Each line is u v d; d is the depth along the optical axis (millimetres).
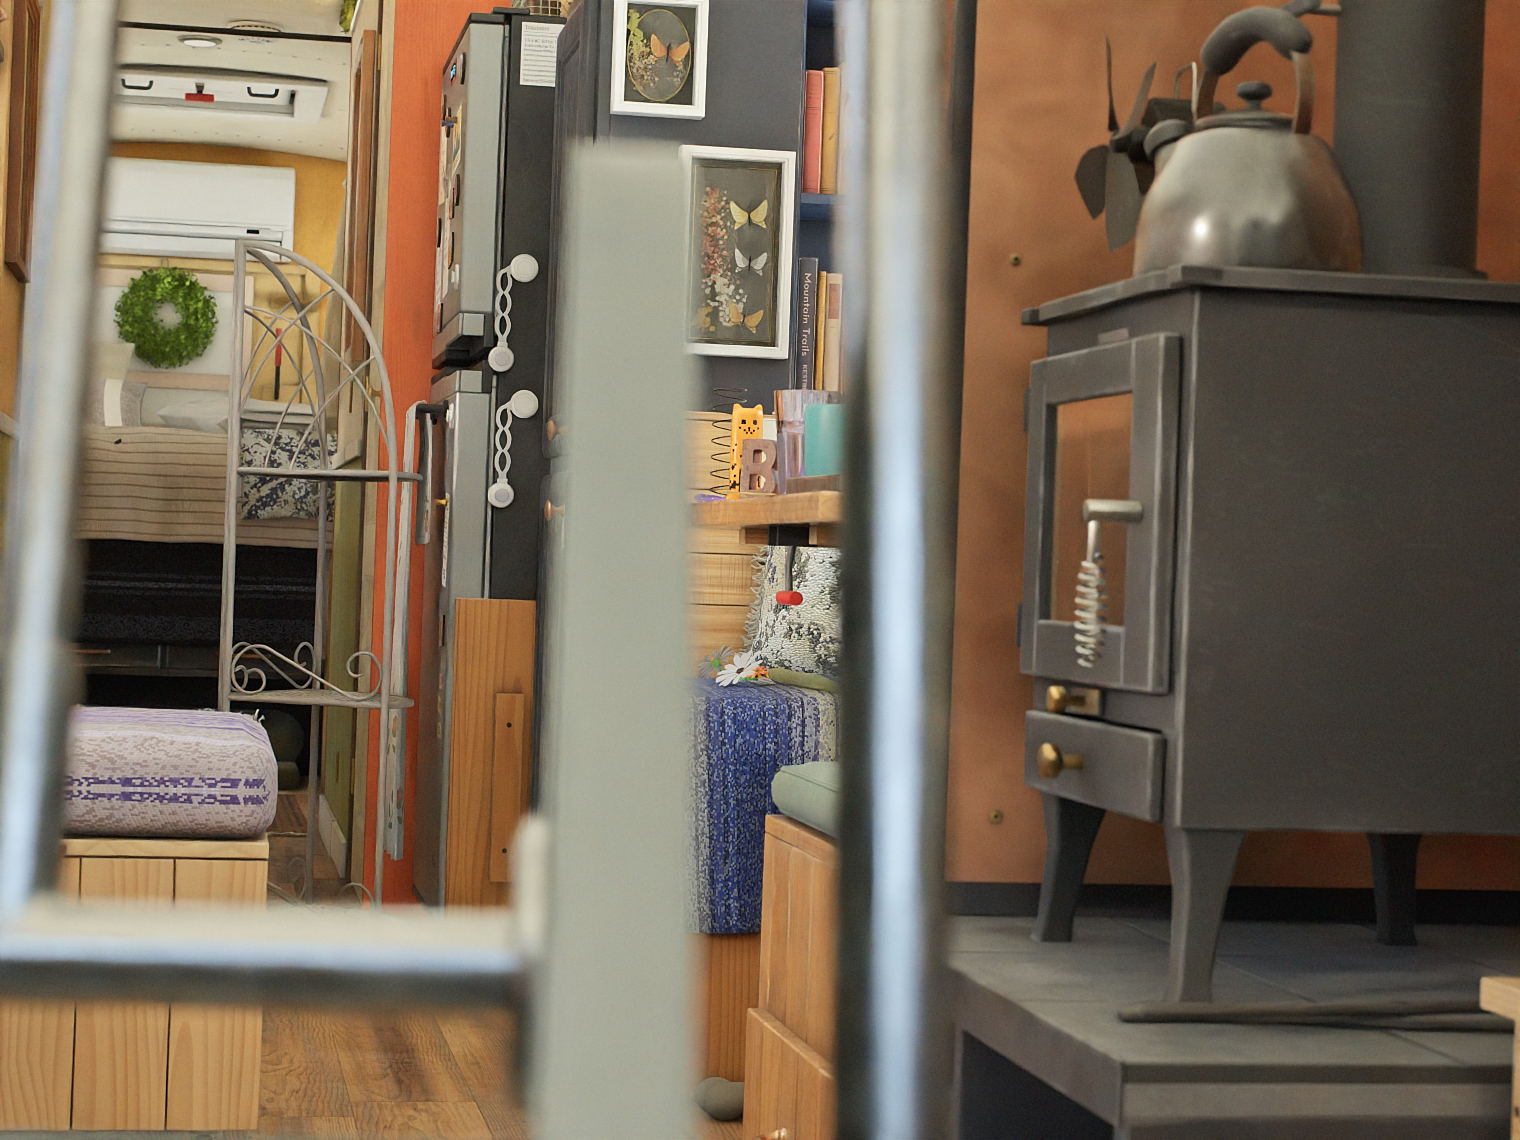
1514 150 2306
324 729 8015
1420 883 2294
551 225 4583
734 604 4229
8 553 552
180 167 9110
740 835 3595
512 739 4647
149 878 3006
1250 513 1825
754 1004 3625
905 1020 491
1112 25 2244
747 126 4275
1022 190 2232
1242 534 1824
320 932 531
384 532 5227
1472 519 1853
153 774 2999
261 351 9349
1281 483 1829
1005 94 2229
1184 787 1818
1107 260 2244
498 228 4702
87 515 7856
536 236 4699
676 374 421
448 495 4737
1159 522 1831
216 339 9315
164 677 8581
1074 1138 1967
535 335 4699
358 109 6214
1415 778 1846
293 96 8274
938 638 511
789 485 3050
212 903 3018
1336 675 1836
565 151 4507
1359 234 1875
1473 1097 1635
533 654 4671
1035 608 2086
